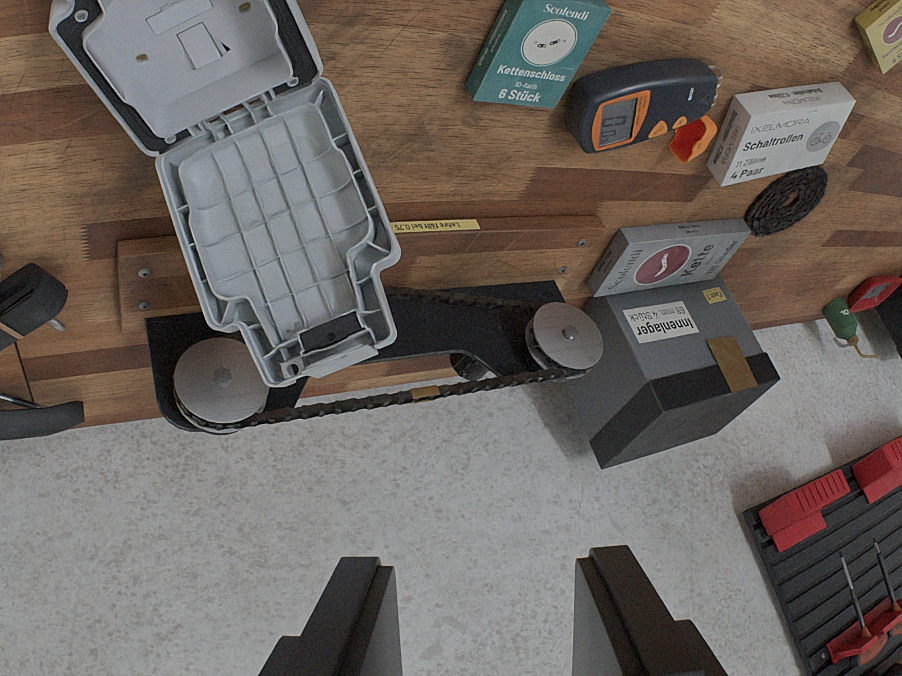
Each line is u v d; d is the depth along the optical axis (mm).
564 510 867
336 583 84
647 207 695
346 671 64
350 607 77
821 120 592
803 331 1238
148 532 693
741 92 571
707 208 735
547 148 568
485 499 842
